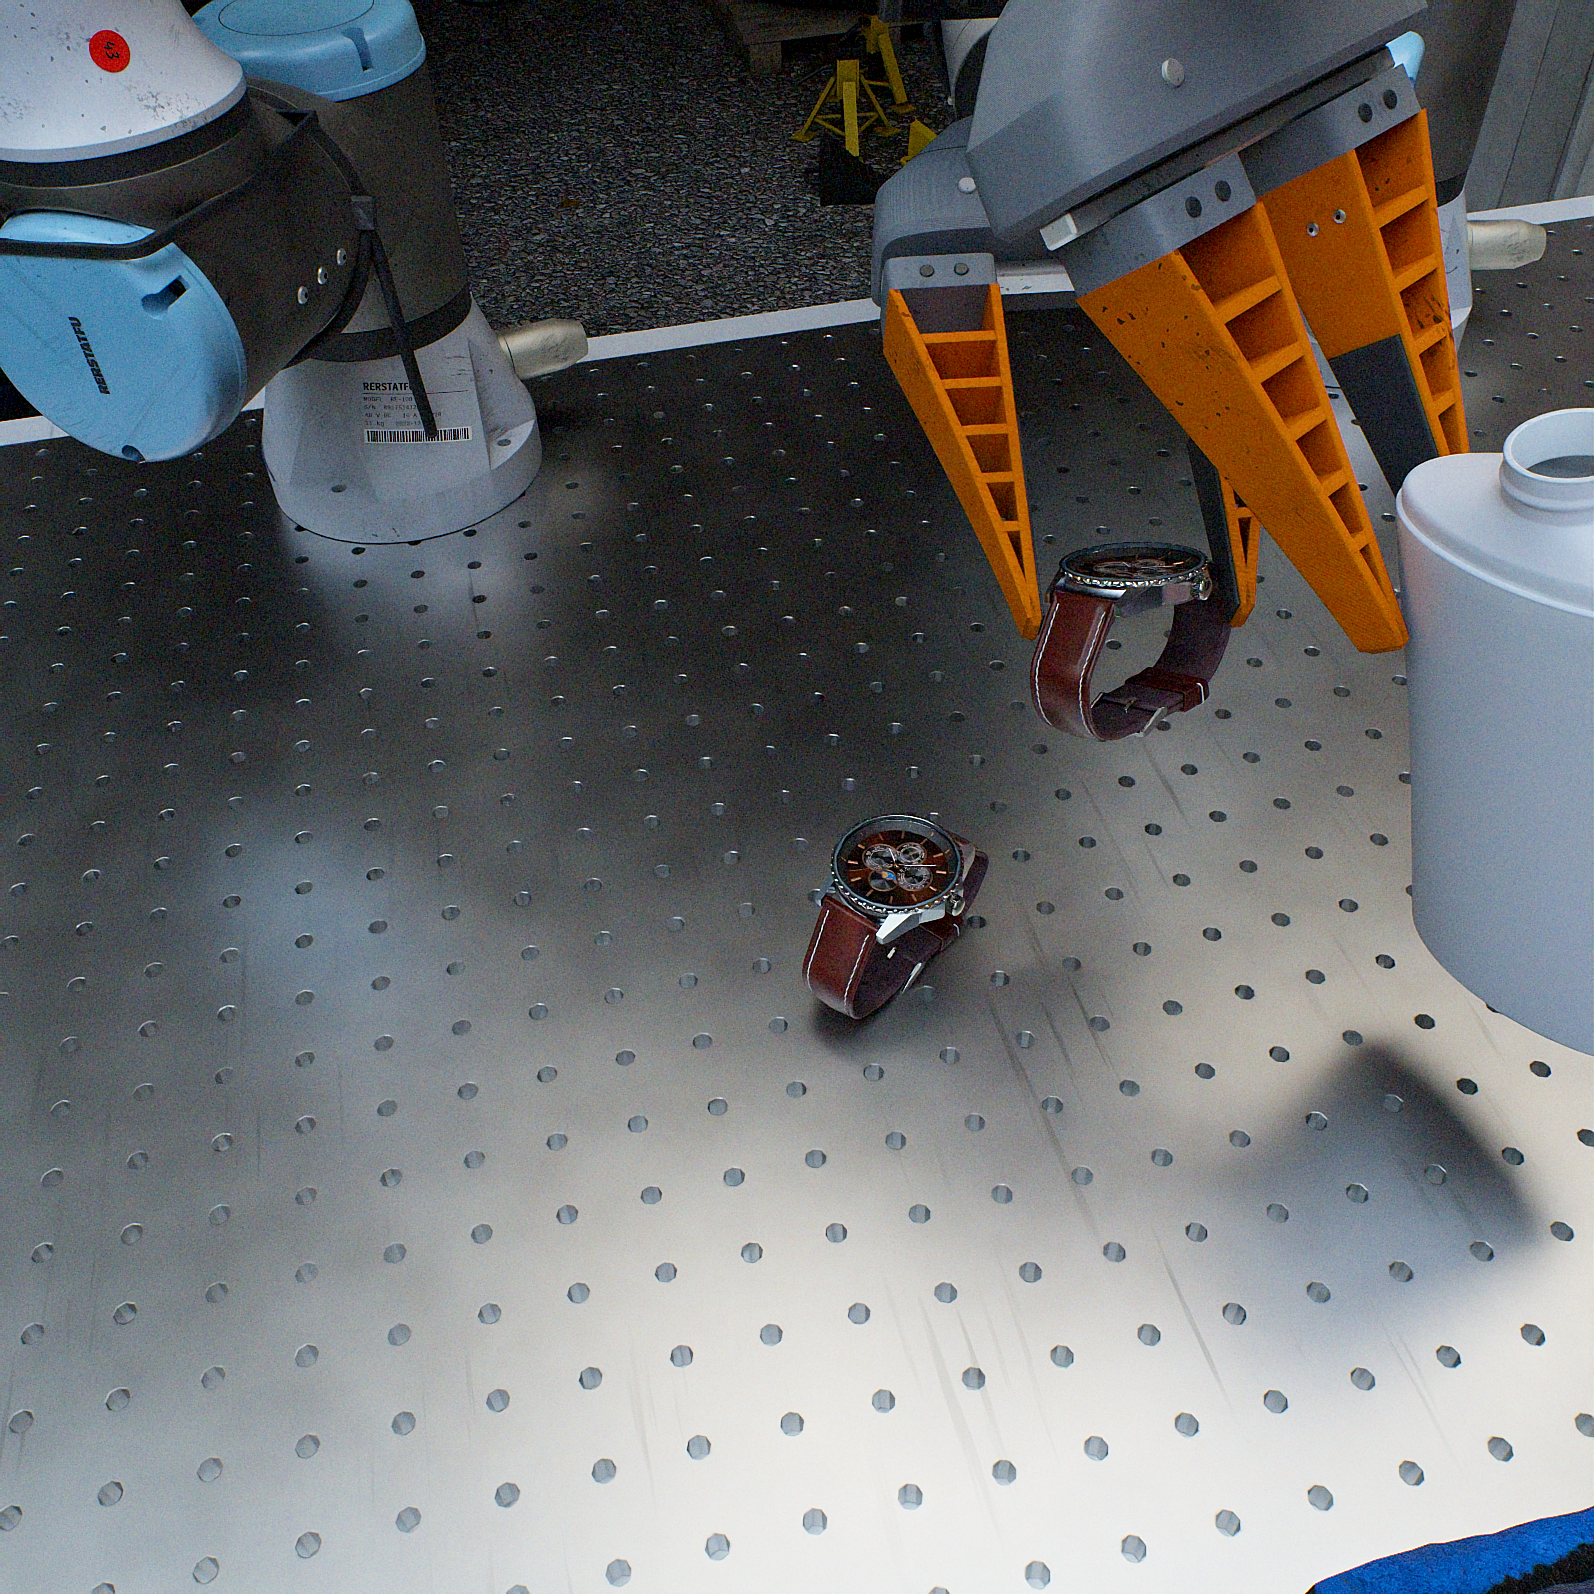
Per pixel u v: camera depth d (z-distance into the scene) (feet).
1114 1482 1.278
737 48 10.899
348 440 2.184
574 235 8.965
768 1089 1.565
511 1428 1.326
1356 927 1.694
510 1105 1.561
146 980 1.691
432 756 1.936
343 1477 1.300
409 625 2.127
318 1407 1.344
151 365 1.662
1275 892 1.733
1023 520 1.442
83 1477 1.307
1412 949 1.669
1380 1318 1.373
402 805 1.875
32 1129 1.558
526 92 10.576
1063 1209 1.459
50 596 2.200
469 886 1.776
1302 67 1.112
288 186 1.776
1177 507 2.273
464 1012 1.647
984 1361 1.355
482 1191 1.491
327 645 2.101
